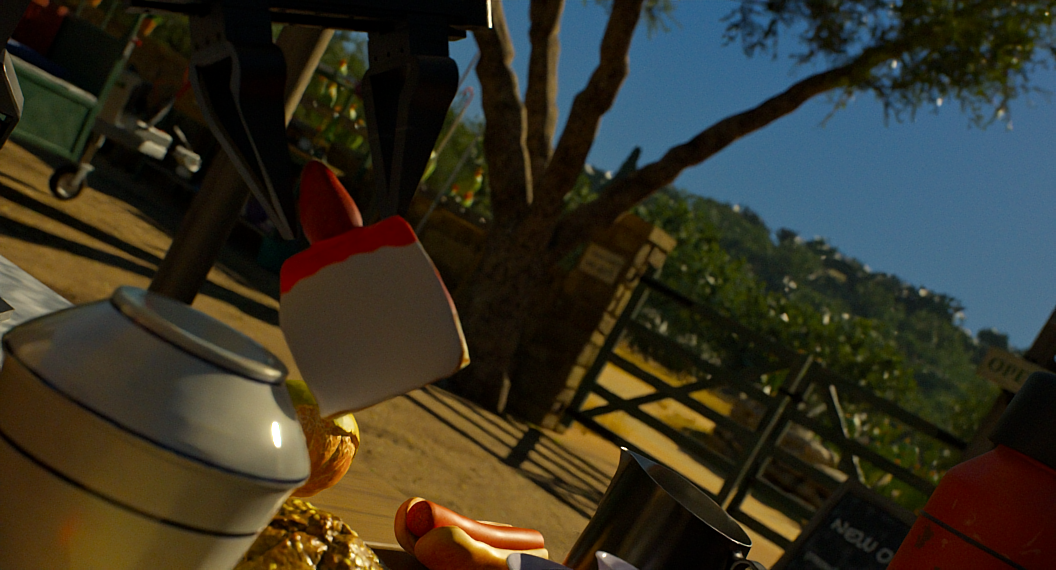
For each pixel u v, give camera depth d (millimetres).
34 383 388
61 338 400
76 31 6259
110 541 396
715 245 45931
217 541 415
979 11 7624
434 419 6530
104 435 385
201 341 408
